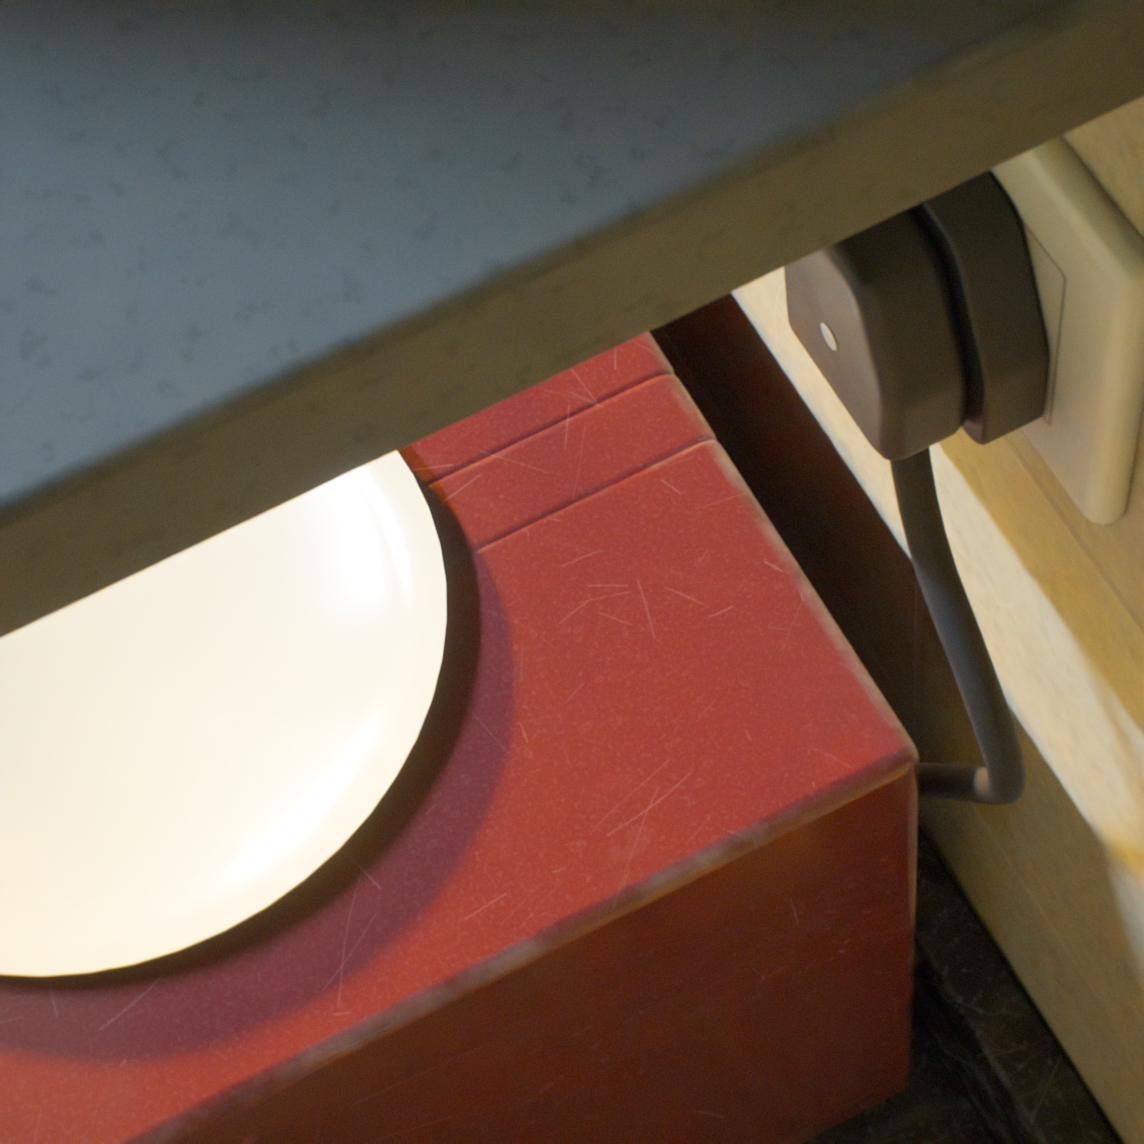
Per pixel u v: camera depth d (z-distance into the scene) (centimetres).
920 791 60.5
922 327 43.8
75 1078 55.0
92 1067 55.1
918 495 50.5
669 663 58.2
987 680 52.2
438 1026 56.1
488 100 23.3
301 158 23.2
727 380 73.2
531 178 22.8
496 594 59.5
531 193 22.7
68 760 58.6
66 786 58.3
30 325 22.6
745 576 59.0
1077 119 24.5
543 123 23.1
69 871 57.3
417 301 22.3
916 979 78.0
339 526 60.8
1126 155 39.8
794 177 23.1
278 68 23.7
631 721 57.6
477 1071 59.5
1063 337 43.9
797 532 74.0
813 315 46.0
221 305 22.5
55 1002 55.9
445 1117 61.1
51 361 22.4
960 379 44.8
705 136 22.8
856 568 69.3
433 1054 57.3
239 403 22.1
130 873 57.1
